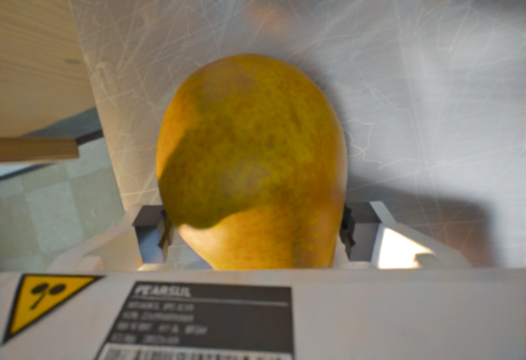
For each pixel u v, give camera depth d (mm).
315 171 91
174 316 64
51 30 510
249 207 88
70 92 794
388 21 134
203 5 161
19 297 69
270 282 72
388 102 138
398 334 60
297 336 60
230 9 157
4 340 60
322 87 146
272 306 66
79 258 92
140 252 115
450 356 56
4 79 643
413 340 59
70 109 927
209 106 89
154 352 57
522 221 127
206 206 91
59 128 1102
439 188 135
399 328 61
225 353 57
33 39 524
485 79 125
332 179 96
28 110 853
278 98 88
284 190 88
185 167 91
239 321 63
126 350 58
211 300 67
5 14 449
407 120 136
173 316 64
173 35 169
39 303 68
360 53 139
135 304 67
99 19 184
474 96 127
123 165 192
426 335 59
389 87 137
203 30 163
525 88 121
